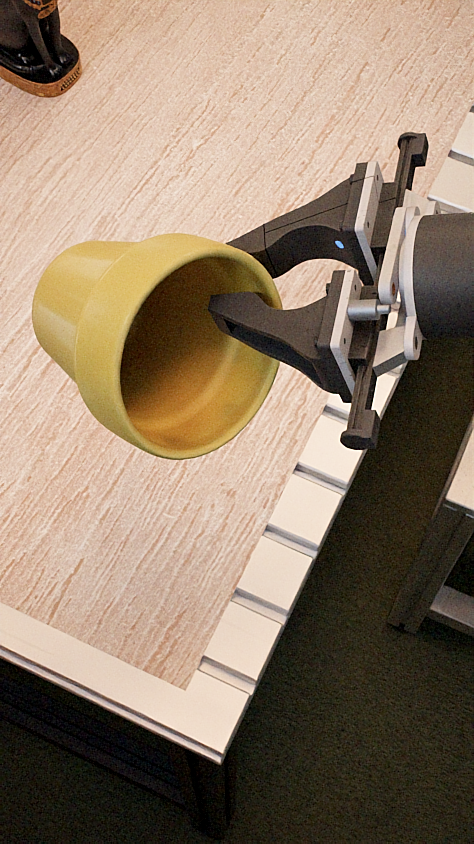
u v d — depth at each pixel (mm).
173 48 985
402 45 988
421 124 952
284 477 816
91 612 773
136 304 487
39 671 769
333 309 497
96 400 510
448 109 959
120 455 822
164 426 558
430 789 1441
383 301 497
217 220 909
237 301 536
